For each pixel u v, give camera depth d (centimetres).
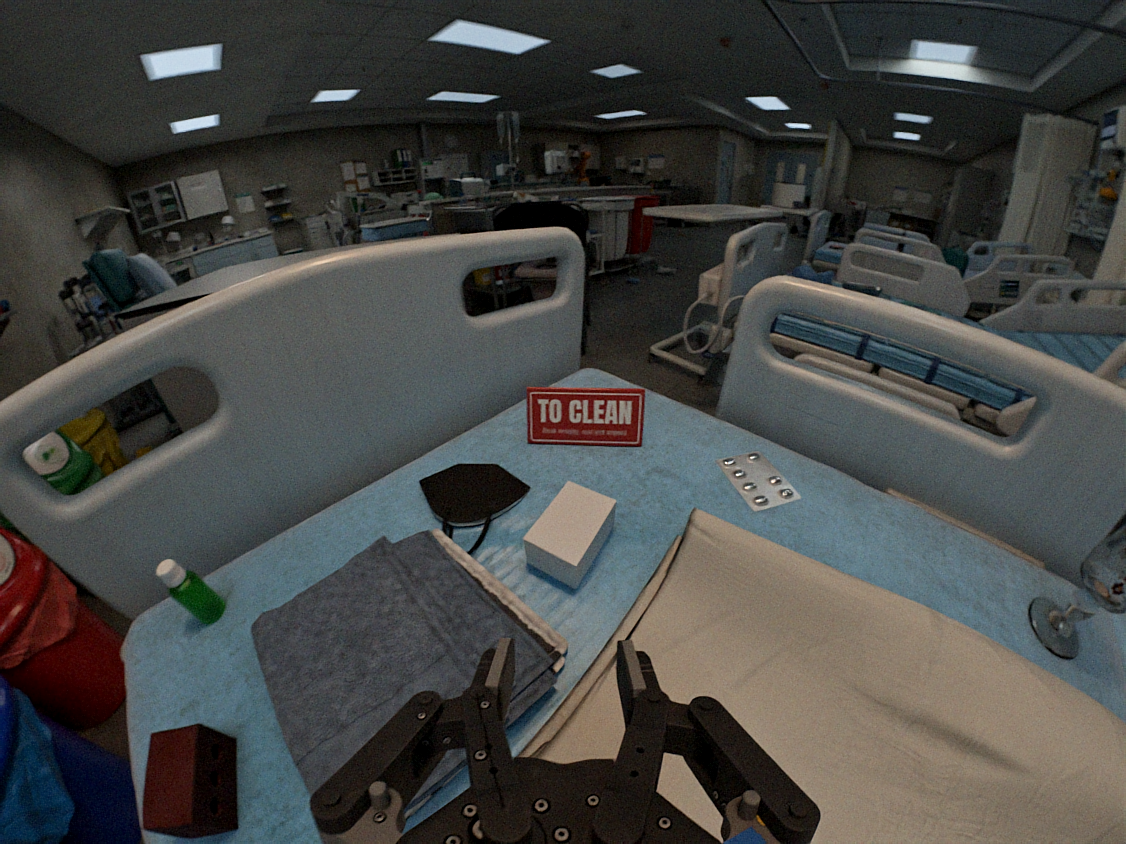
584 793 7.4
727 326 152.7
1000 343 27.5
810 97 379.1
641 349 241.8
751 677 24.2
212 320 31.5
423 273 47.1
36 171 129.2
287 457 42.5
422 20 229.1
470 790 7.5
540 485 45.9
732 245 126.7
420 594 29.2
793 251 564.6
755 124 685.7
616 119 772.8
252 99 282.2
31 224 123.6
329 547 38.2
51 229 149.0
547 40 297.9
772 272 177.3
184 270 429.8
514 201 283.4
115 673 62.9
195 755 15.7
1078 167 118.3
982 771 10.7
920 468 38.8
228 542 39.6
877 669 19.6
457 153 673.4
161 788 13.0
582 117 745.0
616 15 216.6
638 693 11.8
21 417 19.5
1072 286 82.1
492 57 338.2
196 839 13.1
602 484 45.3
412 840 5.8
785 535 36.3
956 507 35.9
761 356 51.6
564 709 24.3
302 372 40.5
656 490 43.8
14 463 19.7
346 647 24.6
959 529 32.6
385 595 28.7
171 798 12.7
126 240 324.2
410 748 9.0
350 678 22.5
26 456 67.8
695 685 24.6
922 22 142.8
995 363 28.2
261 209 482.6
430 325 50.9
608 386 65.7
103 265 119.1
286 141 465.5
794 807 5.7
